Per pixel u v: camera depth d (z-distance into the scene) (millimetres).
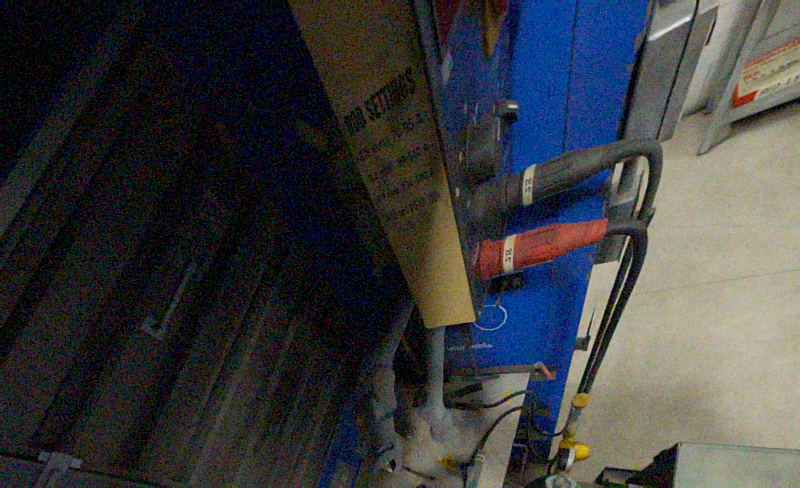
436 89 202
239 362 496
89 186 318
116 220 334
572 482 547
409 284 366
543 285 570
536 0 285
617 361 1520
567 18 289
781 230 1332
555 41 304
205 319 437
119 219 336
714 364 1310
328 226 584
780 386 1180
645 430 1367
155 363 391
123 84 319
